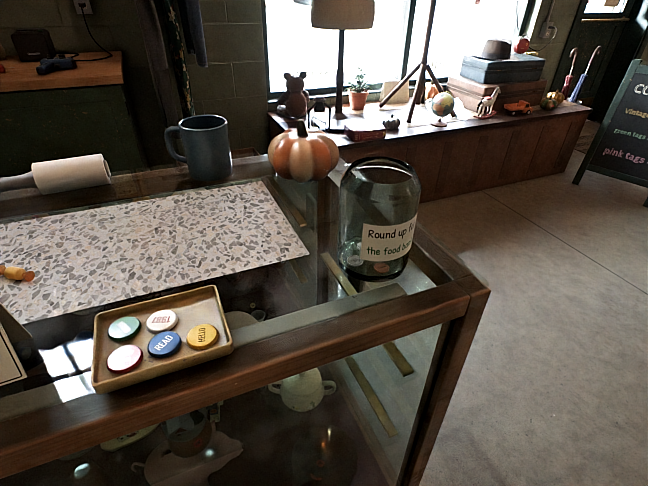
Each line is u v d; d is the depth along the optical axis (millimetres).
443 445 1265
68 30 1910
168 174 729
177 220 578
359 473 896
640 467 1222
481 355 1567
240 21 2189
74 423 331
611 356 1577
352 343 423
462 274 530
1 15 1786
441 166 2469
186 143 649
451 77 2734
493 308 1789
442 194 2621
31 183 612
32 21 1840
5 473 322
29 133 1575
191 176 691
